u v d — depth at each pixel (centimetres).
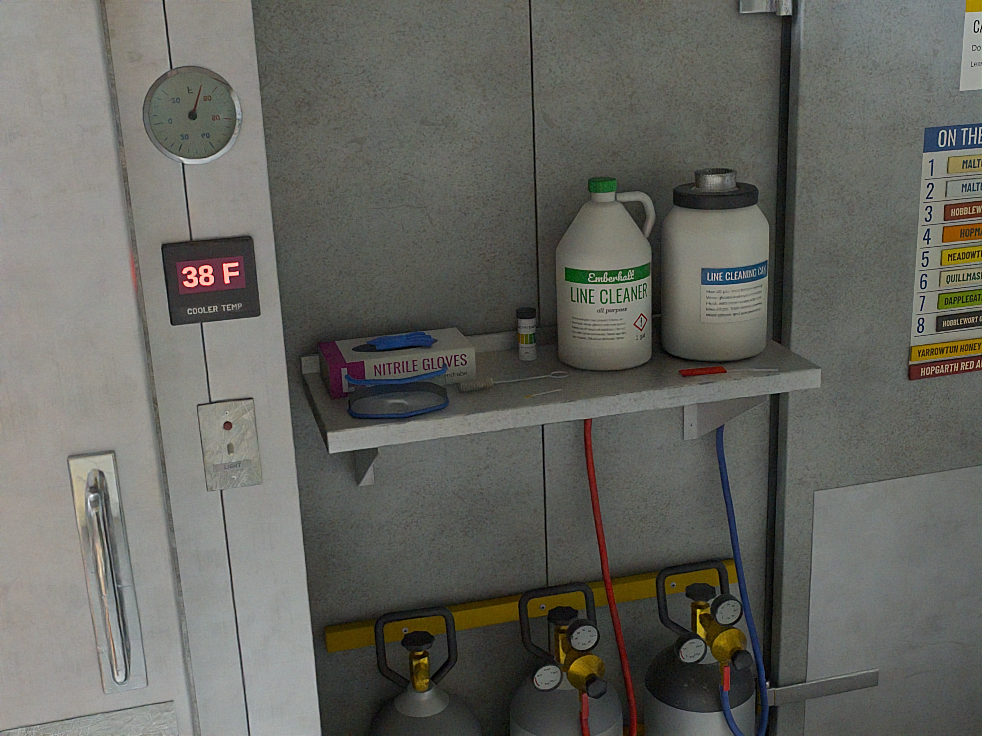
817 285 222.2
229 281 151.6
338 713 228.1
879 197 220.3
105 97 135.0
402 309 208.9
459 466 220.0
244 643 168.6
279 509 164.3
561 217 211.5
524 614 217.5
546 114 205.6
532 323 206.4
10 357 140.3
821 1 206.8
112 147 136.7
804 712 249.7
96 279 140.3
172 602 153.9
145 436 147.0
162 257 149.1
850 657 248.4
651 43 206.8
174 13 143.4
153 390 155.1
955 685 257.7
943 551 246.7
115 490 146.7
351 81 195.9
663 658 226.7
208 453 158.9
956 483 242.7
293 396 208.4
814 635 244.5
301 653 171.3
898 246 224.2
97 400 144.3
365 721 230.1
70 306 140.4
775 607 243.3
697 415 229.0
